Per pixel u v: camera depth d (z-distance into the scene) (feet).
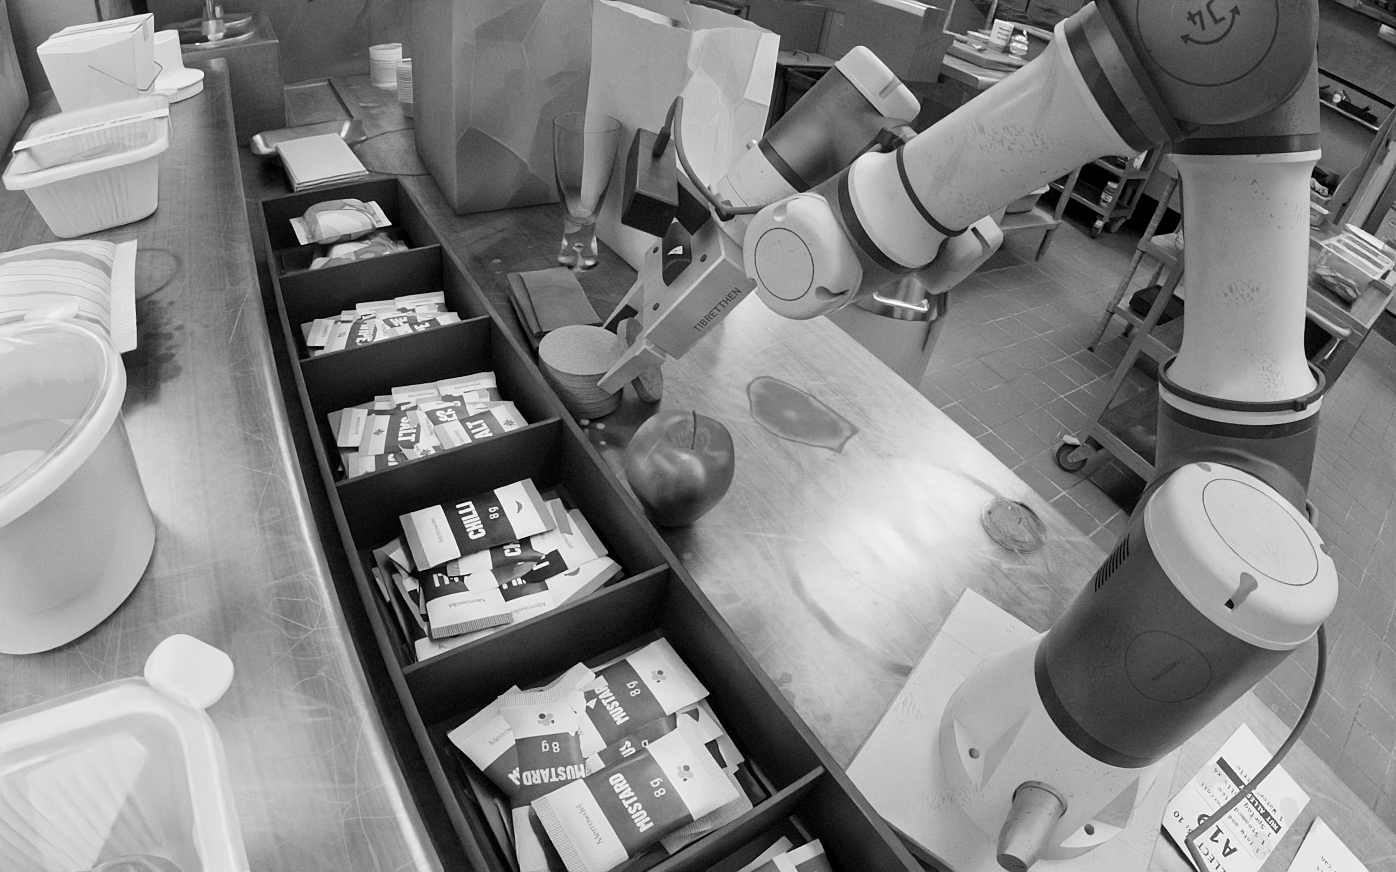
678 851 1.030
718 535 1.620
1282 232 0.865
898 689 1.372
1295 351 0.938
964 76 7.335
